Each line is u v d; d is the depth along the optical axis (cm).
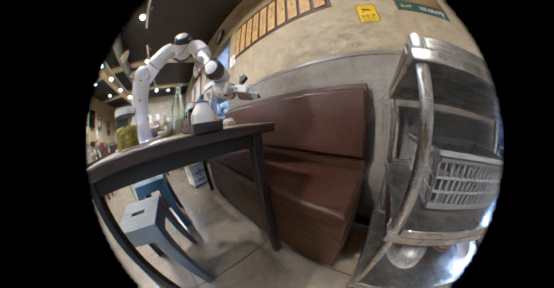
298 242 53.7
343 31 49.8
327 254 43.3
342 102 55.8
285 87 84.7
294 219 50.1
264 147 105.6
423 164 11.7
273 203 56.7
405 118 45.2
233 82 127.5
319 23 55.5
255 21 83.9
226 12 105.6
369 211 66.2
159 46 92.9
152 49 83.7
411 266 18.0
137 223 14.0
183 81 325.1
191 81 321.7
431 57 6.6
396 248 26.5
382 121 53.3
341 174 57.9
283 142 85.5
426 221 13.9
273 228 52.4
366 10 35.1
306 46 66.5
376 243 37.4
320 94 61.6
